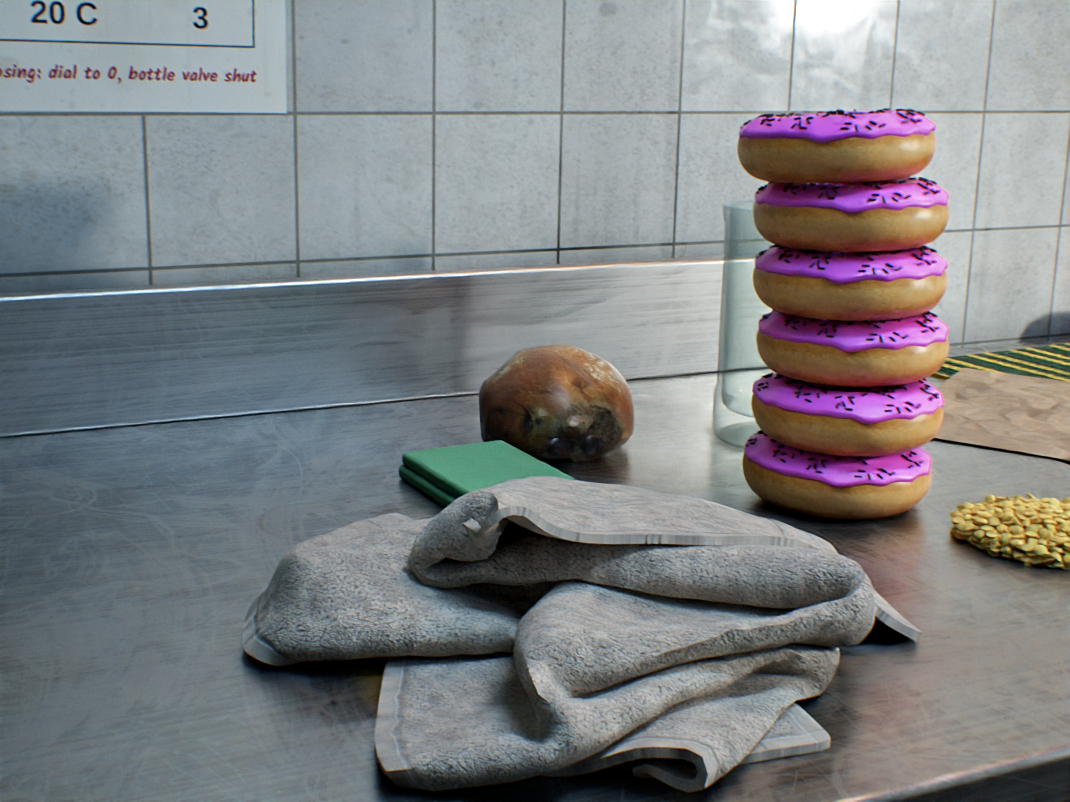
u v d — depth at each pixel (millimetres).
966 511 761
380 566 596
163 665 579
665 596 584
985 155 1216
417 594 586
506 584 599
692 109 1084
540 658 497
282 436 917
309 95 956
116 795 479
